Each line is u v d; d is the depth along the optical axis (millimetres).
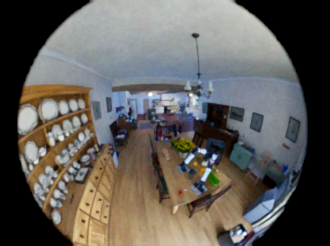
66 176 652
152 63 1987
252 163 1722
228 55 998
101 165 1378
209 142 2098
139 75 3147
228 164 2264
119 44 887
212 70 2119
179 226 879
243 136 2196
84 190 655
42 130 344
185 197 919
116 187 1672
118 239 492
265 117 1299
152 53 1409
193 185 1079
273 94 864
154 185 1853
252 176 1469
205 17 310
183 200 878
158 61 1865
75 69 884
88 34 356
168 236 693
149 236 685
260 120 1488
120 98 4684
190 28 585
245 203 860
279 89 598
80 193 582
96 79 1864
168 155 1798
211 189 966
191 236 635
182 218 1037
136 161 2699
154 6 235
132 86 3471
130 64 1886
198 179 1191
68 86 678
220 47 845
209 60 1490
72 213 261
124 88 3417
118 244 381
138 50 1222
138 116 9542
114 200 1321
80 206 443
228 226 569
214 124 3360
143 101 10637
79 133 1242
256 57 551
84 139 1369
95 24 253
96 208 719
